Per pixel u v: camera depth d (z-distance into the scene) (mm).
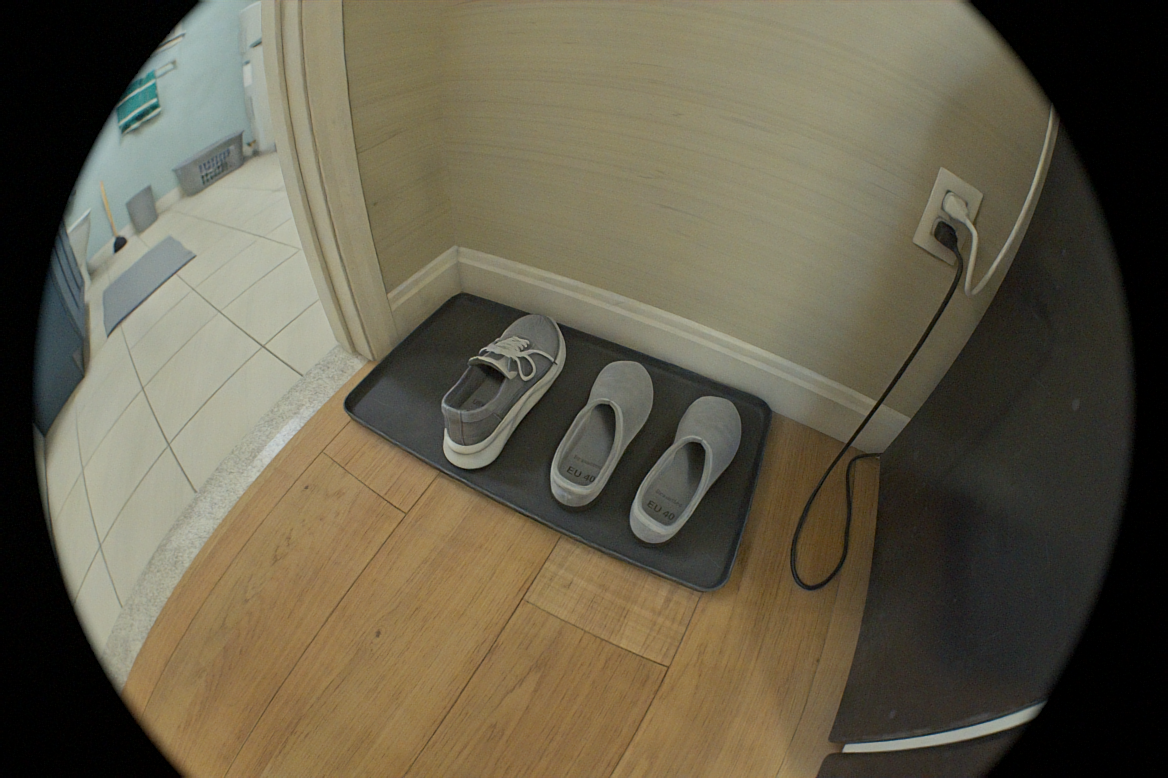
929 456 412
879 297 469
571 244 665
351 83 394
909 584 341
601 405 645
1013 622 153
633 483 573
